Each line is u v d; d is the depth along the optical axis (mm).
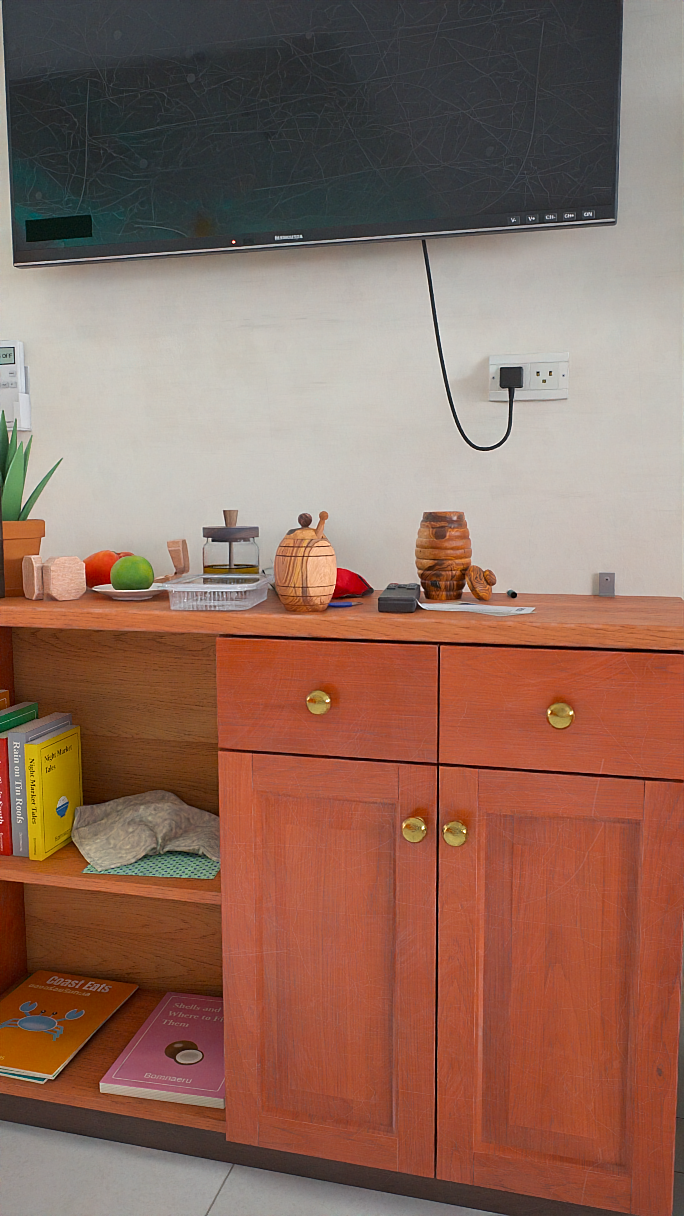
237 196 1462
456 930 1234
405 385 1512
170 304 1597
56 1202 1356
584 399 1445
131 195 1506
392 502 1539
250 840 1295
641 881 1167
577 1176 1230
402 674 1214
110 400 1645
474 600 1397
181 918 1715
